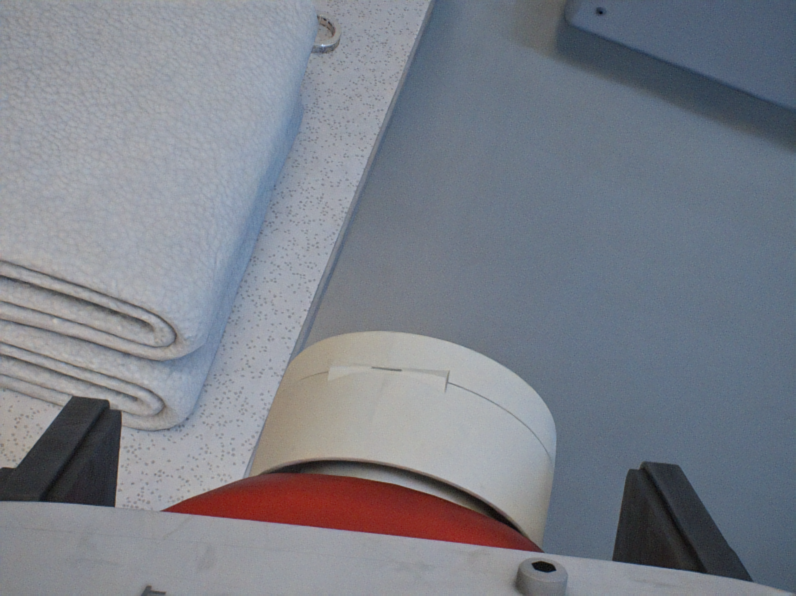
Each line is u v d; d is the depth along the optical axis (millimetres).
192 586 105
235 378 483
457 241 994
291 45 473
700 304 975
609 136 868
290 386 202
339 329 1129
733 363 1019
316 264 522
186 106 436
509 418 194
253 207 444
